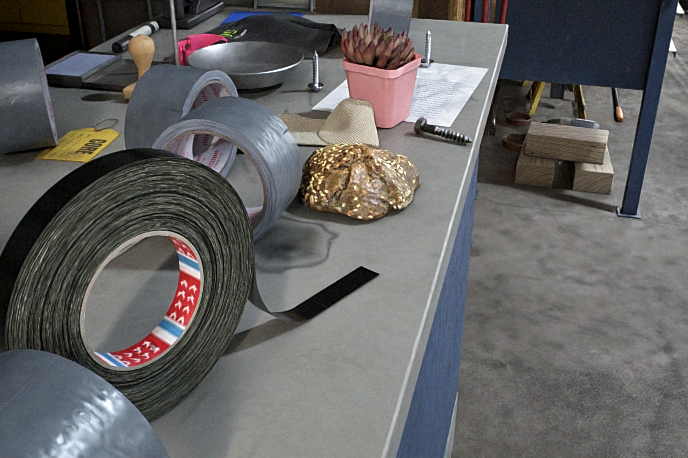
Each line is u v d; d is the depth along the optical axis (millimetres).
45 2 4839
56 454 292
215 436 444
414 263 614
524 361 2019
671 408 1858
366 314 552
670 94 3923
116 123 884
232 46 1053
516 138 3364
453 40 1203
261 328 537
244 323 542
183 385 464
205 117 584
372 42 818
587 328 2147
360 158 696
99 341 523
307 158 796
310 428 450
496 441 1763
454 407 1645
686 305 2246
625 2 2468
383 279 593
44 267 363
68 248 370
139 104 672
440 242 643
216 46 1044
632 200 2714
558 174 3052
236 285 473
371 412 462
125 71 1049
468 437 1774
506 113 3663
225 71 1012
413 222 674
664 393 1906
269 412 462
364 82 850
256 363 503
